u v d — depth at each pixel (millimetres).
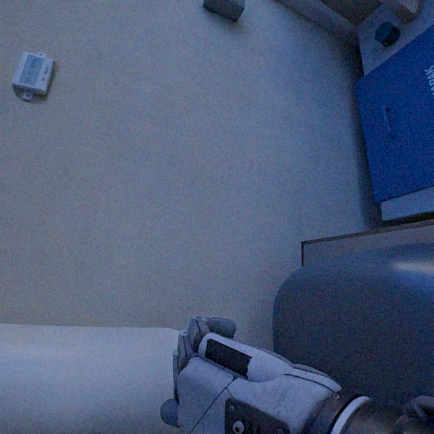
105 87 537
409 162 678
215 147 627
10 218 422
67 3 534
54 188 461
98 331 336
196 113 622
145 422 287
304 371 146
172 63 621
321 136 806
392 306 279
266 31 797
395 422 101
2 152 434
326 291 367
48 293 426
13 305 400
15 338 284
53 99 487
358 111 930
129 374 296
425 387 234
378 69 801
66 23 525
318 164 774
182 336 218
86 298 450
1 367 253
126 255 493
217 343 168
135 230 510
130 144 538
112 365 295
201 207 580
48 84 479
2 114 444
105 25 564
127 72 566
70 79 508
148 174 543
